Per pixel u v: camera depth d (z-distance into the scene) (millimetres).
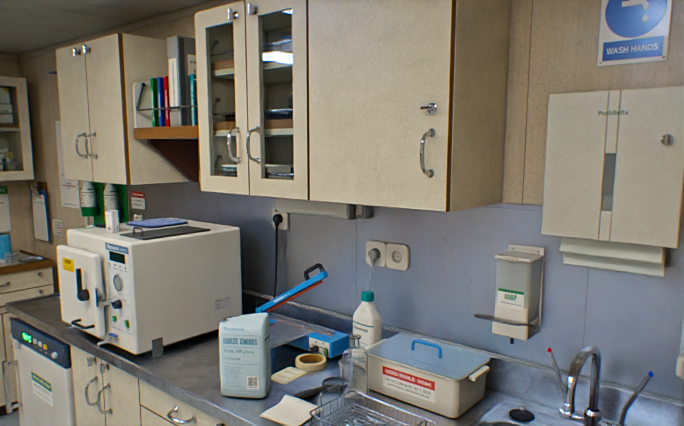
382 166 1389
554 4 1384
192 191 2464
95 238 1875
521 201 1495
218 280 2019
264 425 1384
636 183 1195
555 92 1406
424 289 1725
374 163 1404
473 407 1481
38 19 2555
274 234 2145
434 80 1267
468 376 1437
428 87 1280
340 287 1953
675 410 1289
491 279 1575
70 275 1938
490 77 1398
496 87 1431
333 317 1963
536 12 1414
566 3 1365
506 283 1520
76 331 2085
